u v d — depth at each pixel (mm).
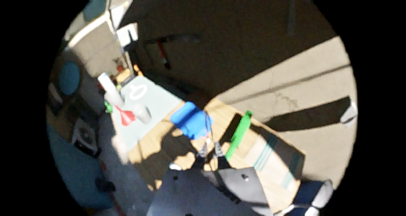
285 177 214
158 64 682
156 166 309
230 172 90
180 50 425
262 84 283
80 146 561
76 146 472
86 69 900
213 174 90
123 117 416
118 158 1008
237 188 68
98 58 1080
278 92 253
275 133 346
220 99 498
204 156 146
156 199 56
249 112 361
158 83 645
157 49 540
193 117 384
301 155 245
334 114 81
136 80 738
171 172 94
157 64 693
